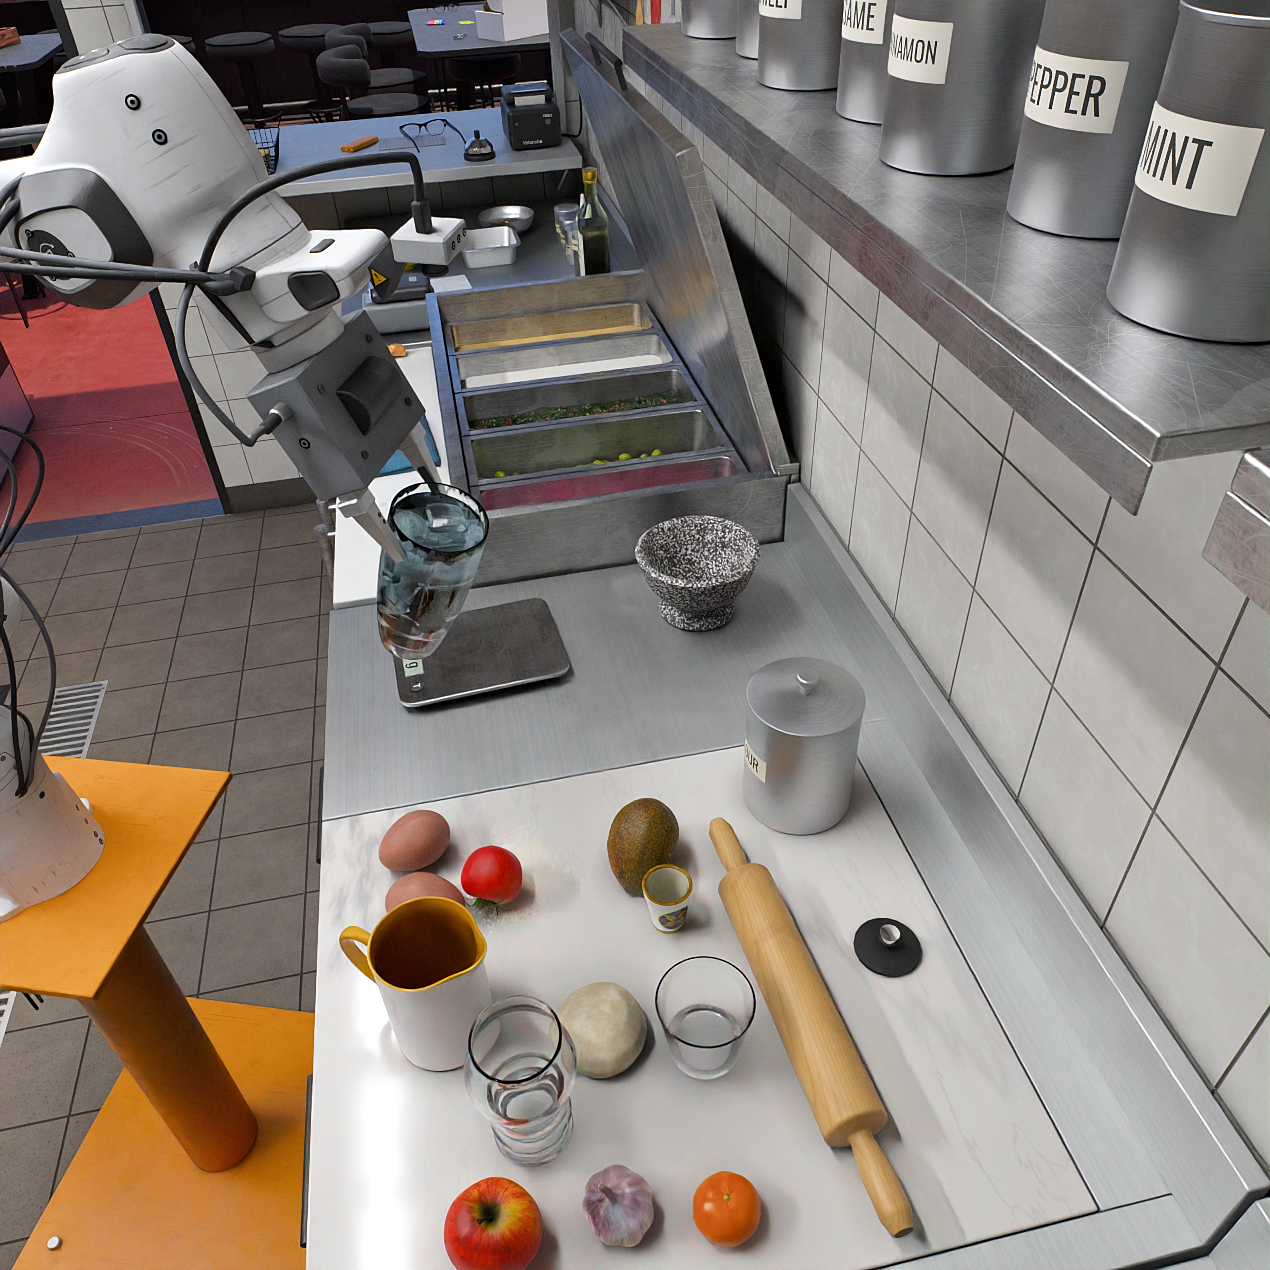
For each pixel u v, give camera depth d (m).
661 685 1.289
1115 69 0.461
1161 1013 0.813
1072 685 0.864
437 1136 0.857
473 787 1.165
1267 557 0.261
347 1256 0.788
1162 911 0.791
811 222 0.637
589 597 1.440
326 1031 0.936
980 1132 0.842
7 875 1.172
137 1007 1.401
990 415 0.926
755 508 1.492
